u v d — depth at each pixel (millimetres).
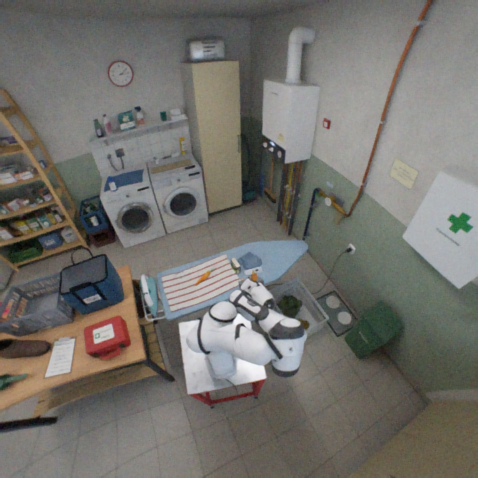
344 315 2149
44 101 1918
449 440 1034
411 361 1565
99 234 2976
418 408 1498
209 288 1463
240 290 1075
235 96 2260
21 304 1275
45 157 2215
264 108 2067
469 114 880
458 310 1146
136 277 2582
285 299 2296
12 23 1584
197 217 3099
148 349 1777
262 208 3431
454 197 916
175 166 2673
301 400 1632
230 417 1559
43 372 1044
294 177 2473
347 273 2187
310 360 1883
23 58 1697
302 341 705
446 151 1000
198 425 1510
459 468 883
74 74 1886
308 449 1366
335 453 1341
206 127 2382
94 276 1435
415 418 1372
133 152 2725
